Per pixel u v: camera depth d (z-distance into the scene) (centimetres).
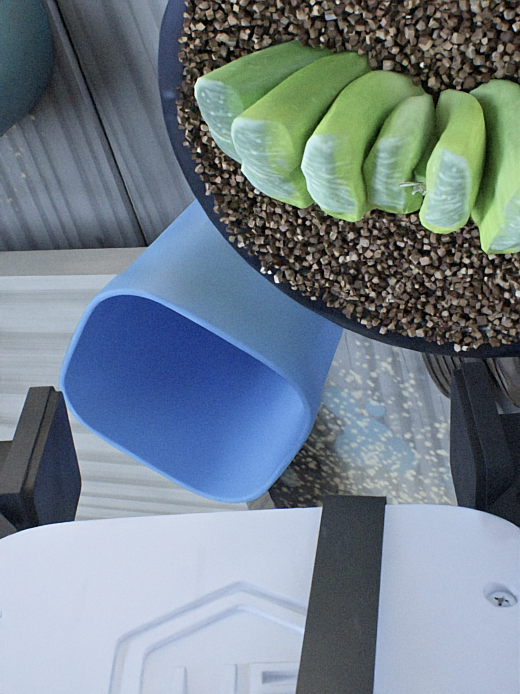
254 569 18.2
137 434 31.0
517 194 17.1
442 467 41.3
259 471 30.3
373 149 18.3
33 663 17.0
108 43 34.3
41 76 35.0
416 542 18.5
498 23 18.1
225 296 27.0
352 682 15.6
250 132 18.0
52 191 39.4
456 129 17.9
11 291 38.0
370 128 18.6
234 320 26.5
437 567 18.0
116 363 31.5
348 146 17.9
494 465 21.8
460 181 17.7
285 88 18.5
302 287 23.0
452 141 17.6
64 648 17.1
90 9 33.8
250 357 33.7
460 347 22.6
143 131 36.1
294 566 18.2
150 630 17.4
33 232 41.2
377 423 41.0
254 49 20.2
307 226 22.6
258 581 17.9
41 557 18.9
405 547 18.4
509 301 21.8
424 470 41.8
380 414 40.6
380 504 19.2
